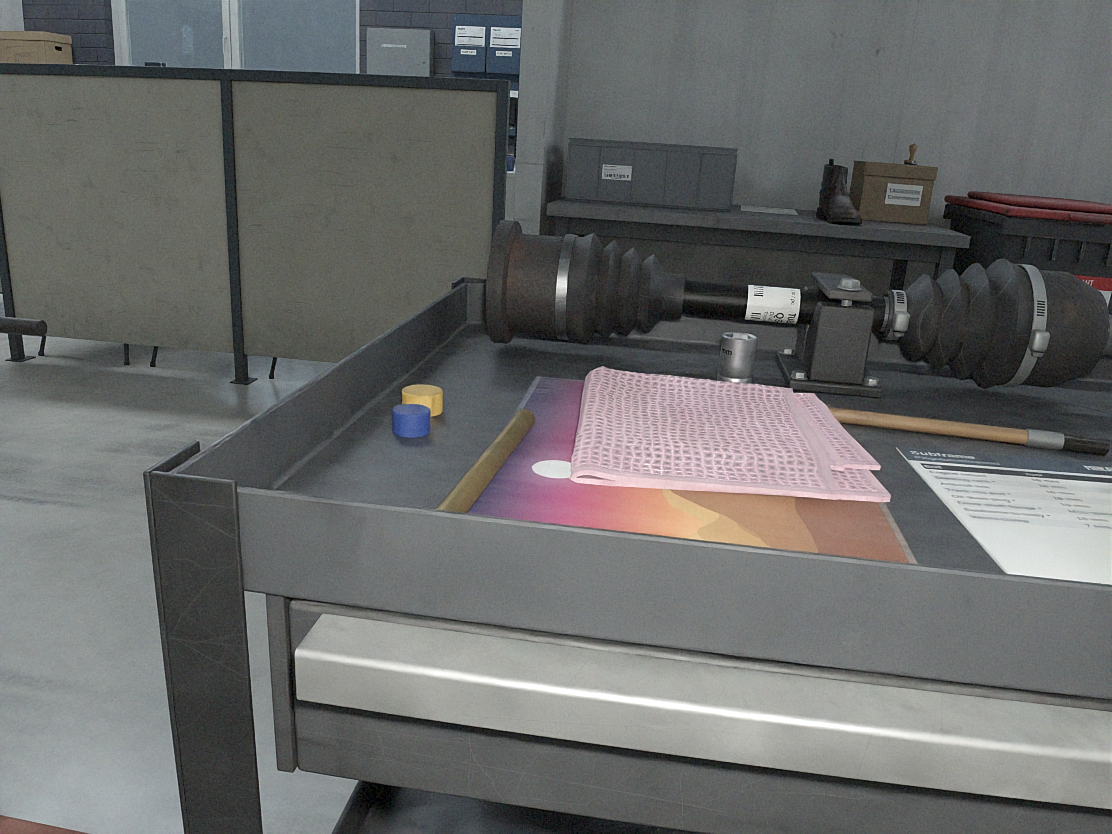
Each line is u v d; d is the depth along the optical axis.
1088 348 0.618
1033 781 0.285
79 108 3.238
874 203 3.126
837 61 3.330
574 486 0.442
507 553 0.316
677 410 0.538
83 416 3.000
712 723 0.296
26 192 3.376
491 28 5.897
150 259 3.385
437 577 0.323
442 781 0.355
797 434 0.506
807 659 0.311
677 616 0.314
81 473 2.527
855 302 0.662
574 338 0.699
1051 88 3.244
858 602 0.302
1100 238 2.730
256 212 3.263
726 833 0.343
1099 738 0.288
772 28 3.328
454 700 0.309
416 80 3.018
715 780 0.336
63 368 3.543
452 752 0.350
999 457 0.526
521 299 0.670
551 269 0.663
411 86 3.027
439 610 0.328
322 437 0.485
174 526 0.330
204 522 0.328
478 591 0.323
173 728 0.362
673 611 0.313
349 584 0.330
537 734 0.308
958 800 0.323
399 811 0.649
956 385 0.695
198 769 0.367
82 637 1.737
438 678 0.307
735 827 0.341
